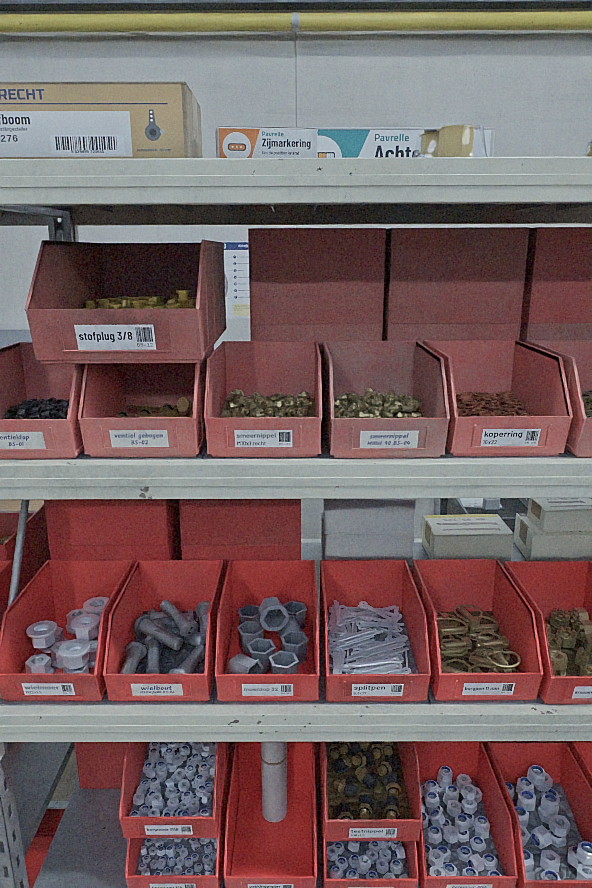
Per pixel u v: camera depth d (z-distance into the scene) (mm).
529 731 958
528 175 741
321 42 2407
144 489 852
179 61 2426
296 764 1275
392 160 738
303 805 1257
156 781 1121
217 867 1065
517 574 1146
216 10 2378
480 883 1064
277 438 850
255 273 1018
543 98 2459
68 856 1163
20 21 2314
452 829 1171
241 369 1050
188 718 954
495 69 2431
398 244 1008
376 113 2474
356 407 973
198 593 1167
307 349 1041
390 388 1054
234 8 2359
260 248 1008
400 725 956
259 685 956
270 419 836
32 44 2410
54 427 838
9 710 962
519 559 1429
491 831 1185
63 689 963
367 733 961
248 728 957
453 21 2313
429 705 970
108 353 822
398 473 845
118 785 1301
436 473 845
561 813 1216
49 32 2399
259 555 1156
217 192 748
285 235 1002
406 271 1020
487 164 739
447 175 741
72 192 748
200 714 953
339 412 950
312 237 1003
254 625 1098
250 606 1149
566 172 741
